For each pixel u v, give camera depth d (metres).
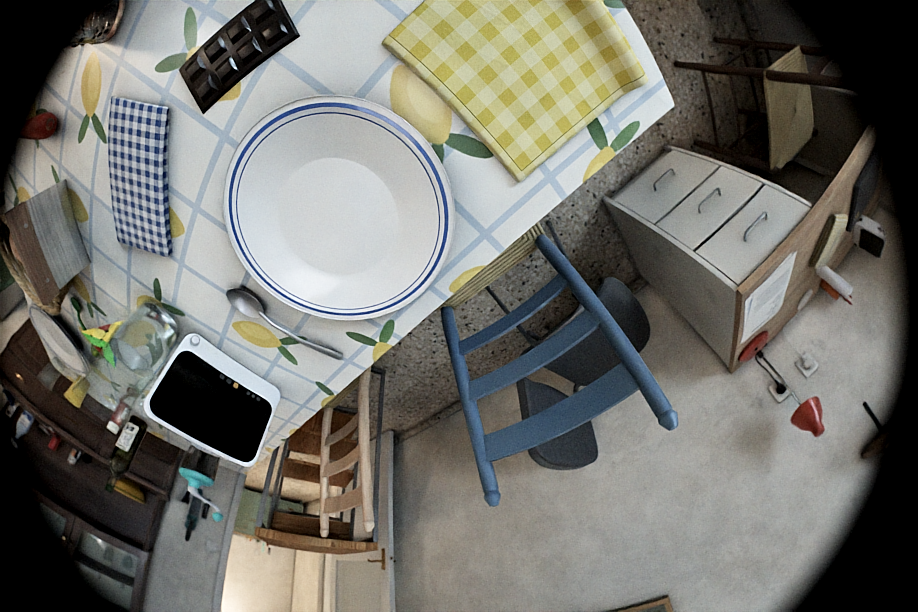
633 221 0.908
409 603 1.148
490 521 1.219
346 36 0.169
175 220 0.242
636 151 0.922
